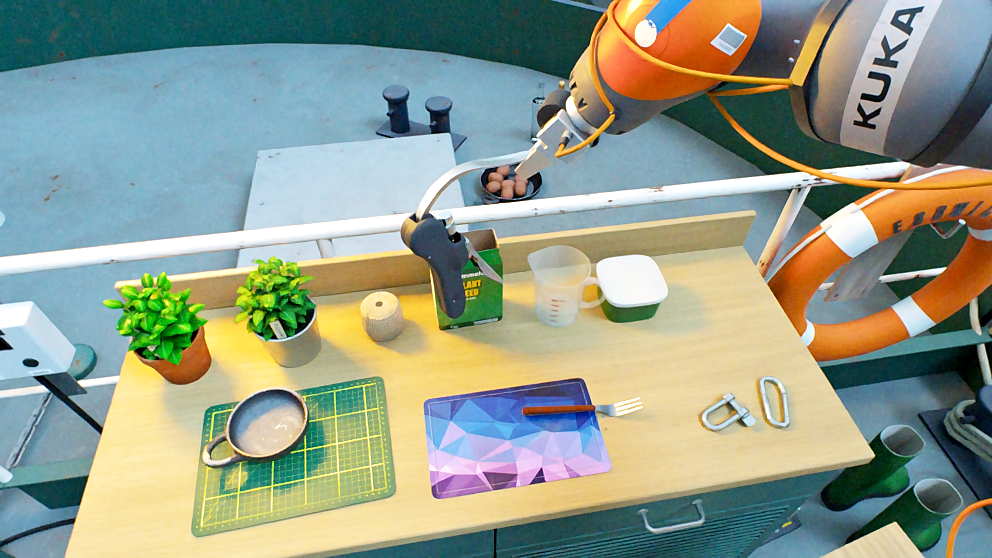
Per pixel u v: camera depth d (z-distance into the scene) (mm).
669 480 906
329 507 871
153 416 974
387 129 2992
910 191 1156
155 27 3494
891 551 829
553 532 985
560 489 895
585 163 2835
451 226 727
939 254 2061
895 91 426
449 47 3535
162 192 2674
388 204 2331
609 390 1013
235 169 2790
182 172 2774
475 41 3449
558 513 877
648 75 560
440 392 1009
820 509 1713
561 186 2716
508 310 1132
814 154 2501
